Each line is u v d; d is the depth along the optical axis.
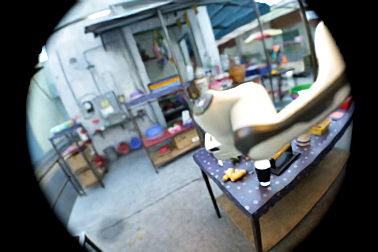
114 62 3.269
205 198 1.621
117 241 1.361
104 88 3.291
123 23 2.066
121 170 2.869
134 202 1.890
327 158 1.227
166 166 2.511
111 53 3.206
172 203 1.695
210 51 4.128
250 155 0.266
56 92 9.823
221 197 1.285
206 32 3.977
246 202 0.609
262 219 0.970
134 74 3.307
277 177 0.673
